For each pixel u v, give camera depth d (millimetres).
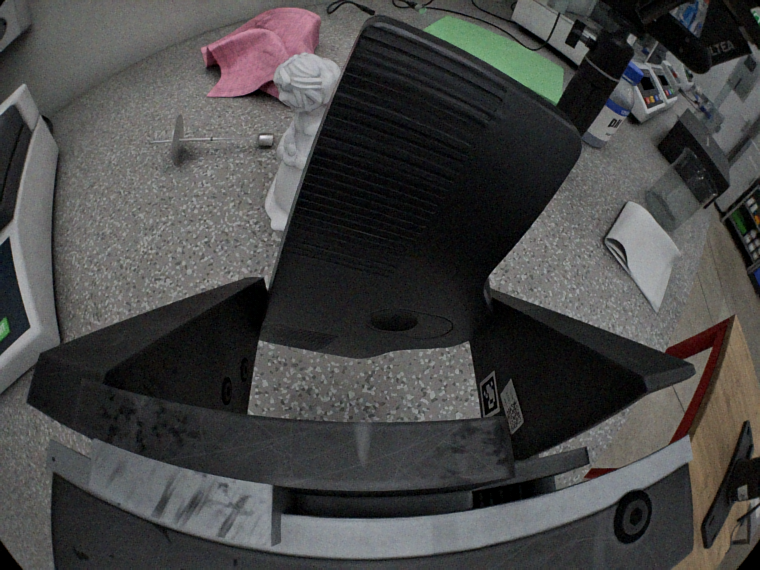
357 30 402
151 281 207
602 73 192
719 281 1634
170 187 244
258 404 186
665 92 493
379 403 197
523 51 440
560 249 269
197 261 220
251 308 111
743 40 66
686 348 374
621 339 61
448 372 211
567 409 60
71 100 295
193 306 74
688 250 313
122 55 311
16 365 132
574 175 319
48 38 175
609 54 175
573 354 61
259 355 199
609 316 247
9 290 129
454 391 205
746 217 1908
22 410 132
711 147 353
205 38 369
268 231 238
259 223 240
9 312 127
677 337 1330
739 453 172
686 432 214
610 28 503
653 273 276
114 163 249
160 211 233
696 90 1003
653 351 51
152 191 240
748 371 240
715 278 1634
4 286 126
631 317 250
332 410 191
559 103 250
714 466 177
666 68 681
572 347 62
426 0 522
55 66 224
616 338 62
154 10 286
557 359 67
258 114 293
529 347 81
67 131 265
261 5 399
